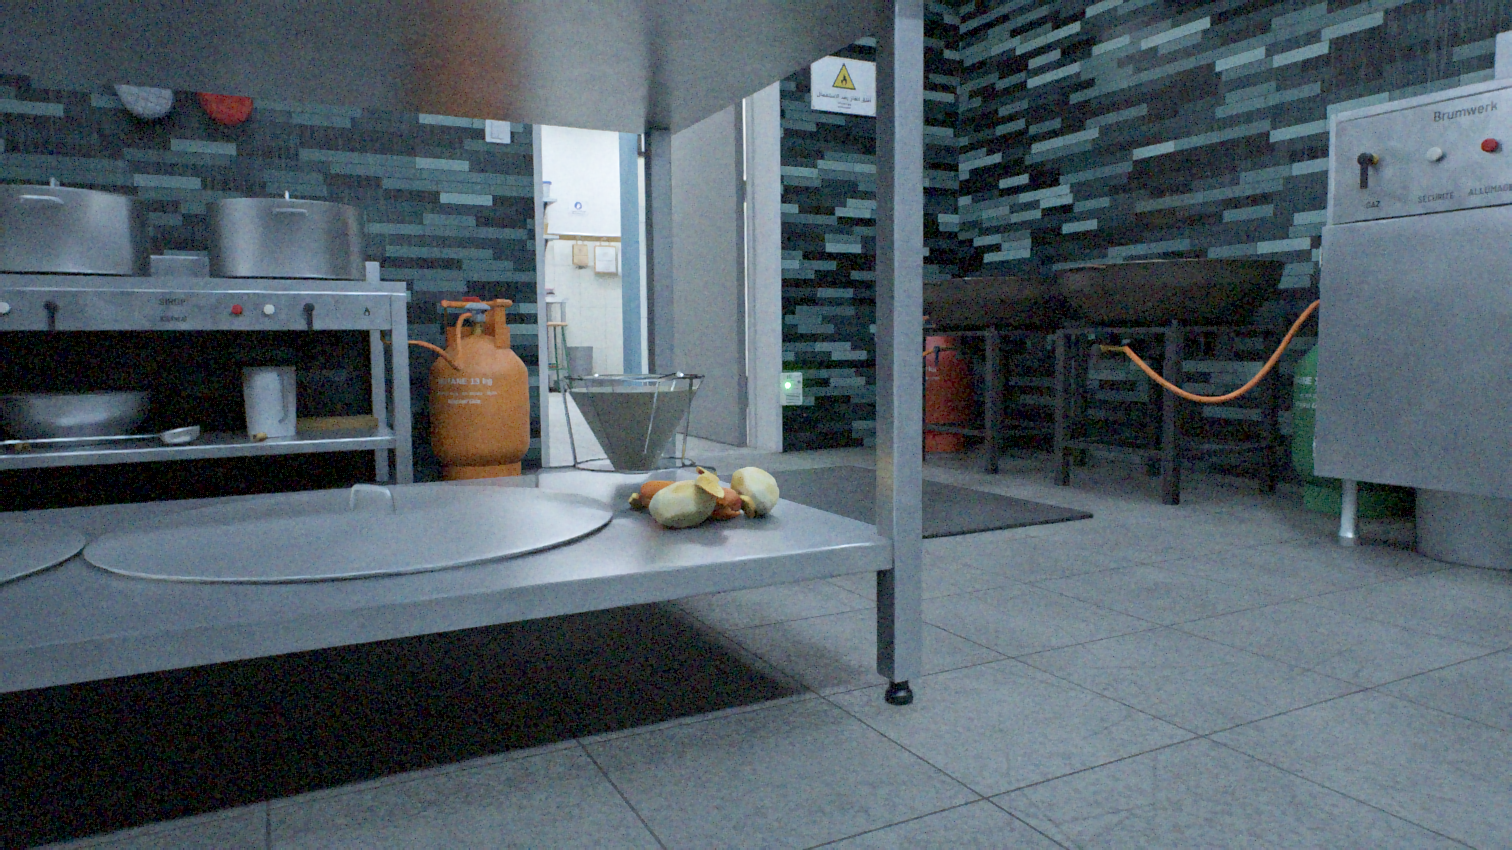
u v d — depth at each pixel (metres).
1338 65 2.681
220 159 2.885
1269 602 1.577
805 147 3.791
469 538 1.092
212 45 1.250
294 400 2.656
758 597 1.639
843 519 1.257
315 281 2.455
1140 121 3.285
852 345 3.949
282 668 1.299
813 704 1.151
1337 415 1.957
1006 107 3.863
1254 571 1.788
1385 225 1.858
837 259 3.890
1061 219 3.626
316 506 1.292
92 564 1.036
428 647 1.384
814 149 3.810
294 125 2.970
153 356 2.839
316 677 1.263
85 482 2.782
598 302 9.511
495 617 0.918
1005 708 1.133
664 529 1.201
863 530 1.182
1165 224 3.213
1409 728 1.063
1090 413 3.540
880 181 1.114
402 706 1.158
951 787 0.933
